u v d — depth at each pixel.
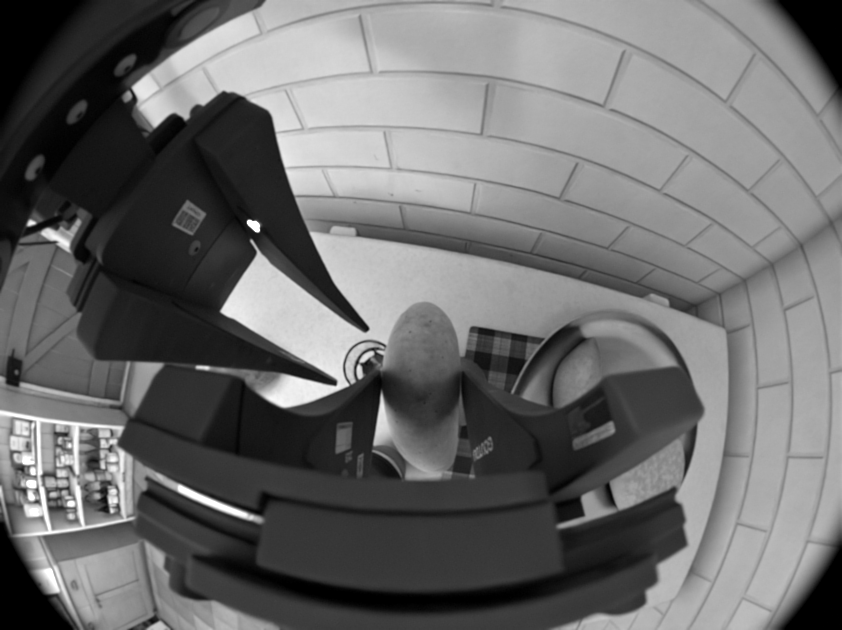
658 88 0.123
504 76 0.180
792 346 0.145
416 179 0.352
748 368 0.238
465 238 0.468
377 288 0.338
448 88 0.207
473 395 0.113
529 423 0.058
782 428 0.132
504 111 0.219
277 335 0.326
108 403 0.991
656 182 0.222
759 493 0.129
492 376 0.297
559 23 0.111
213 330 0.073
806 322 0.119
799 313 0.135
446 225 0.444
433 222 0.445
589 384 0.251
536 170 0.283
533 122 0.221
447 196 0.374
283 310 0.336
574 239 0.383
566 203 0.318
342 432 0.075
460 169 0.317
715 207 0.198
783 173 0.087
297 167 0.358
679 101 0.121
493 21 0.128
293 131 0.285
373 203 0.425
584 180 0.270
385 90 0.220
